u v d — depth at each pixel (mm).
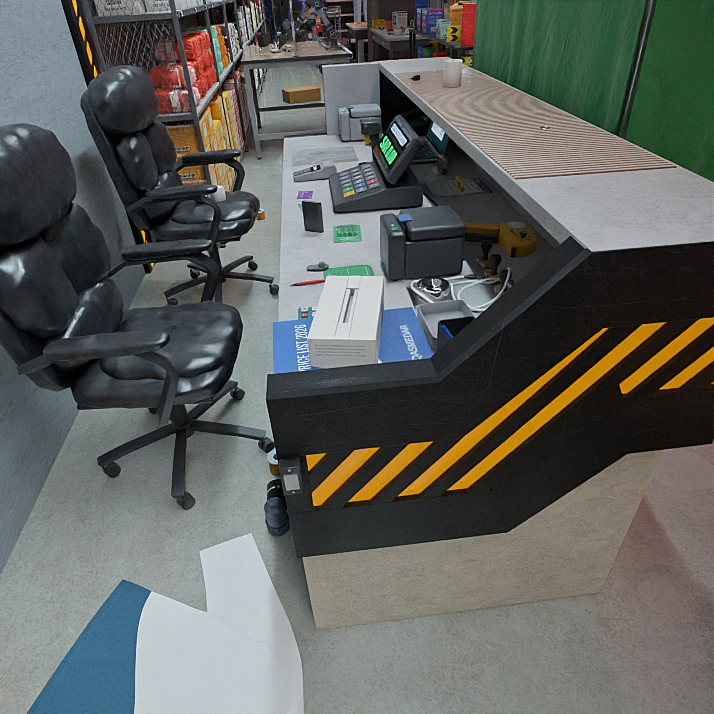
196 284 2793
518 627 1357
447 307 1180
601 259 734
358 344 885
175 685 1276
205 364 1510
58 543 1628
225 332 1634
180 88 3025
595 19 1382
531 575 1323
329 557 1180
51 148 1408
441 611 1383
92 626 1403
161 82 2974
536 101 1551
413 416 877
